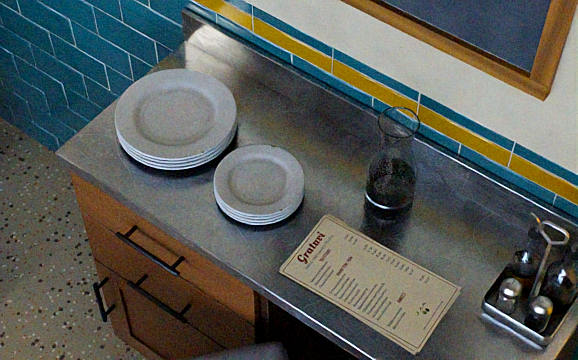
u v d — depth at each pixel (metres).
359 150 2.062
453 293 1.849
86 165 2.036
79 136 2.083
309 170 2.029
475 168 1.919
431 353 1.777
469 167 1.921
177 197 1.987
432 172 2.003
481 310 1.831
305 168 2.033
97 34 2.527
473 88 1.792
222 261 1.898
